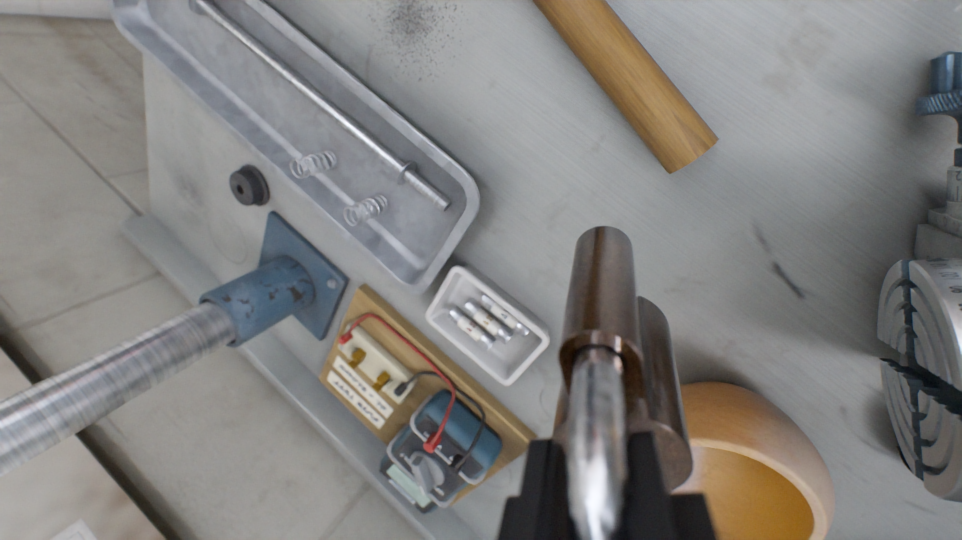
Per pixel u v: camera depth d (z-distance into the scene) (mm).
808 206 231
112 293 572
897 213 214
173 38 447
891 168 208
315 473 535
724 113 233
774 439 229
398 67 326
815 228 233
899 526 276
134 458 463
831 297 243
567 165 290
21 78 752
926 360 166
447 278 361
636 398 106
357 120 365
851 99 205
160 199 621
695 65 231
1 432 285
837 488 287
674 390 122
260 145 415
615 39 220
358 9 323
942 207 204
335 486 535
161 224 652
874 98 201
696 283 278
